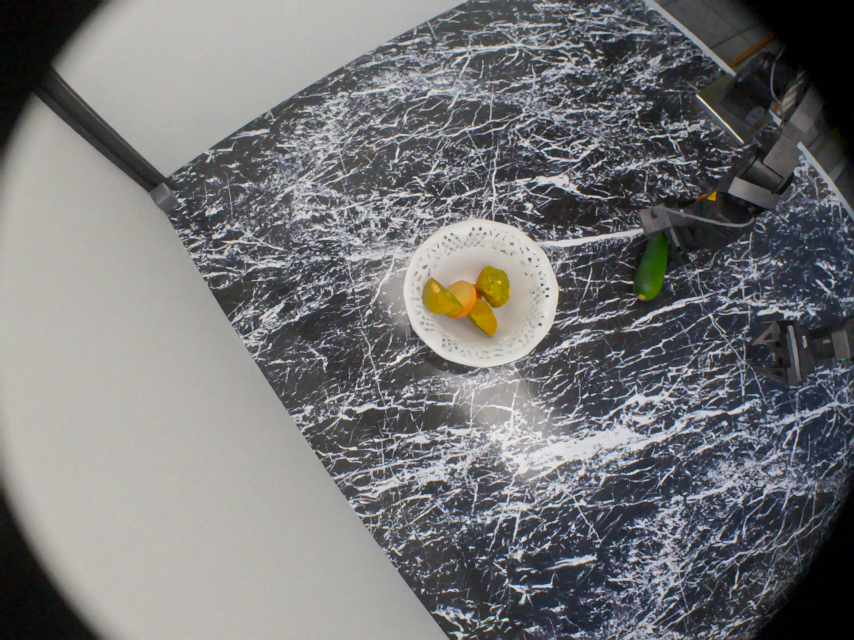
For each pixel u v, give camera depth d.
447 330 0.666
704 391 0.705
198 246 0.775
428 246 0.661
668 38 0.891
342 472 0.681
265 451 0.513
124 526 0.231
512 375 0.715
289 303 0.748
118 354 0.348
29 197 0.340
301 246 0.772
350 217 0.785
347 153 0.817
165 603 0.217
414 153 0.815
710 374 0.711
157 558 0.238
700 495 0.665
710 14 2.073
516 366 0.719
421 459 0.685
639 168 0.806
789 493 0.659
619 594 0.631
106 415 0.283
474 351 0.628
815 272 0.755
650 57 0.875
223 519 0.335
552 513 0.664
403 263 0.763
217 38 0.634
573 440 0.690
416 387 0.712
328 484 0.643
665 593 0.629
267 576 0.333
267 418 0.597
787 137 0.491
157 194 0.763
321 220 0.784
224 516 0.339
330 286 0.754
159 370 0.401
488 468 0.681
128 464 0.272
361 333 0.734
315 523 0.499
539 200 0.790
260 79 0.764
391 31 0.864
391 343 0.730
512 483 0.675
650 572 0.638
